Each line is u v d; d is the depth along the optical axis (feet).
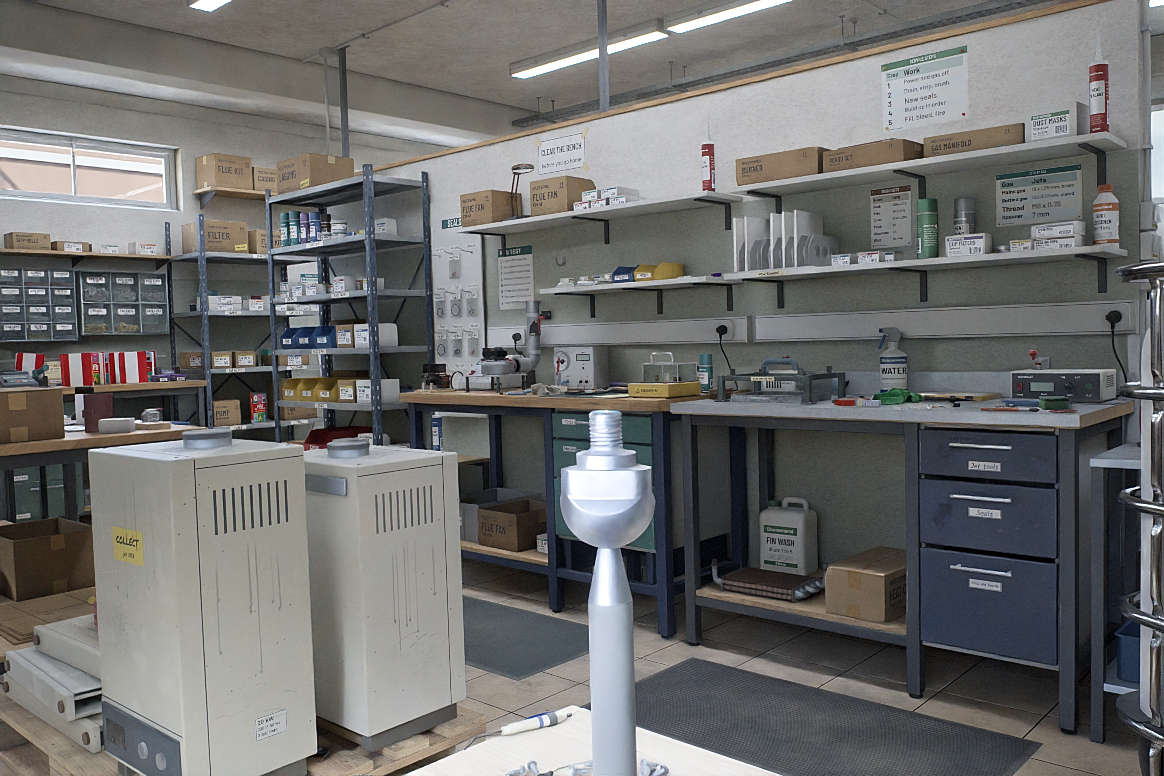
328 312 18.670
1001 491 8.486
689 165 12.825
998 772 7.534
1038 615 8.326
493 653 10.822
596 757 1.150
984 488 8.586
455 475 7.710
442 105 21.935
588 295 13.980
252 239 22.445
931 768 7.638
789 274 10.849
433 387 14.028
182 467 6.059
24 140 20.342
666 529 11.131
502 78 21.081
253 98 18.984
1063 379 9.098
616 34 18.023
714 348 12.715
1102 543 7.915
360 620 7.066
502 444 15.613
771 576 10.786
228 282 23.474
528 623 11.950
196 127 22.820
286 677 6.638
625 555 13.415
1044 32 9.750
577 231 14.251
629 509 1.099
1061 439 8.136
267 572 6.521
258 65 18.540
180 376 20.749
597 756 1.149
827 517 11.726
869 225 11.154
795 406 9.794
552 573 12.398
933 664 10.068
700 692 9.454
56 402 9.546
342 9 16.434
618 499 1.107
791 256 11.095
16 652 9.214
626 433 11.431
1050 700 8.982
